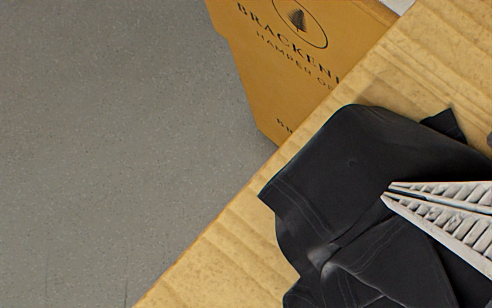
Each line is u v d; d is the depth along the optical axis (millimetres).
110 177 1545
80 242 1519
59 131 1566
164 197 1535
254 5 1054
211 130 1562
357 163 508
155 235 1519
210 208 1529
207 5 1167
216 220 574
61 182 1544
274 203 528
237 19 1132
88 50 1601
